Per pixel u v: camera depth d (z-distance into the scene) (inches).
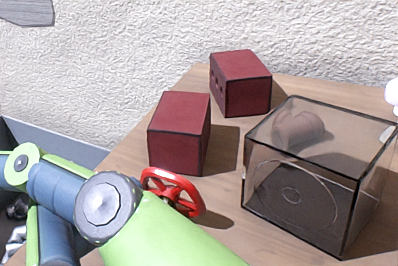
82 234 4.13
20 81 36.49
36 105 36.69
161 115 14.72
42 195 4.93
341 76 19.06
